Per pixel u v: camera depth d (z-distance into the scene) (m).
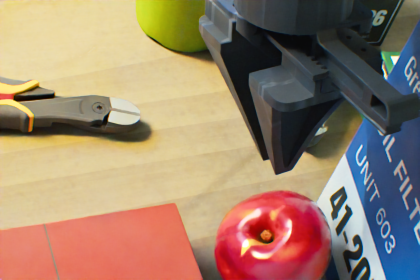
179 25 0.626
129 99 0.618
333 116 0.651
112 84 0.623
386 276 0.484
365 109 0.380
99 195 0.564
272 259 0.491
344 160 0.534
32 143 0.577
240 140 0.618
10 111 0.565
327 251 0.507
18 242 0.485
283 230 0.501
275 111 0.408
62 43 0.636
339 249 0.543
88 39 0.644
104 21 0.658
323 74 0.391
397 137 0.470
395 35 0.723
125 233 0.504
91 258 0.489
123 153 0.588
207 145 0.608
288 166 0.472
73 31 0.645
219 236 0.518
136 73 0.634
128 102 0.597
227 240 0.508
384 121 0.368
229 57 0.441
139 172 0.582
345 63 0.386
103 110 0.586
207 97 0.635
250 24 0.410
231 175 0.597
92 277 0.482
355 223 0.521
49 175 0.565
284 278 0.491
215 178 0.593
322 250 0.502
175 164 0.592
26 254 0.482
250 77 0.414
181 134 0.609
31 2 0.654
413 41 0.451
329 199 0.556
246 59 0.446
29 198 0.551
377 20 0.681
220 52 0.437
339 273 0.543
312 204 0.514
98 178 0.572
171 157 0.595
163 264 0.497
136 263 0.494
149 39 0.657
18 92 0.578
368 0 0.659
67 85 0.613
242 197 0.588
